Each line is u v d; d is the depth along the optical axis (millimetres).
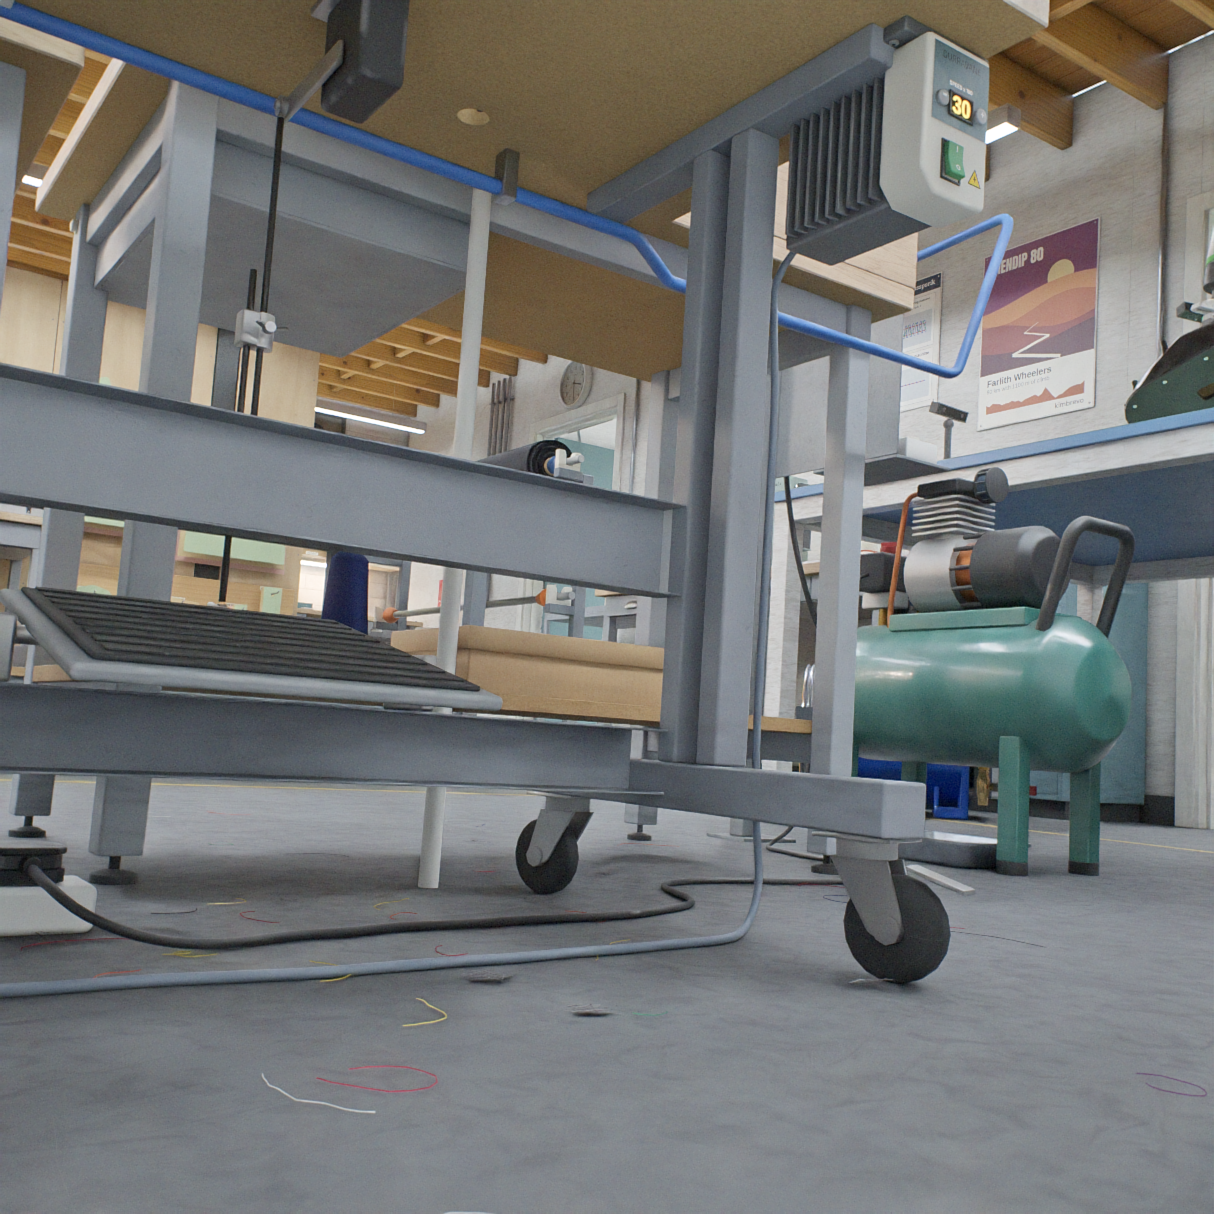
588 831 2072
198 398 5911
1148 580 3309
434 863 1211
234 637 793
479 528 998
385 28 923
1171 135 4323
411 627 8676
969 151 961
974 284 4963
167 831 1620
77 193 1491
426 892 1174
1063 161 4680
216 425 880
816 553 5533
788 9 948
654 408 2034
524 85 1081
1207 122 4218
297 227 1287
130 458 845
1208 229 4167
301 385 6208
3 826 1562
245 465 890
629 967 853
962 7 933
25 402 810
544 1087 550
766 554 1084
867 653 2051
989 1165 487
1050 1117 559
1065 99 4641
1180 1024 792
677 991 781
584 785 1071
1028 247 4757
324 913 1007
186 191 1167
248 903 1037
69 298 1520
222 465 881
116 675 654
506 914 1064
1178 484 2413
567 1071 579
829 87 1001
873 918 862
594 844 1825
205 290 1497
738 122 1083
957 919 1236
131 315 5756
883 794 852
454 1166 445
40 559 1487
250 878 1198
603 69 1047
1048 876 1805
